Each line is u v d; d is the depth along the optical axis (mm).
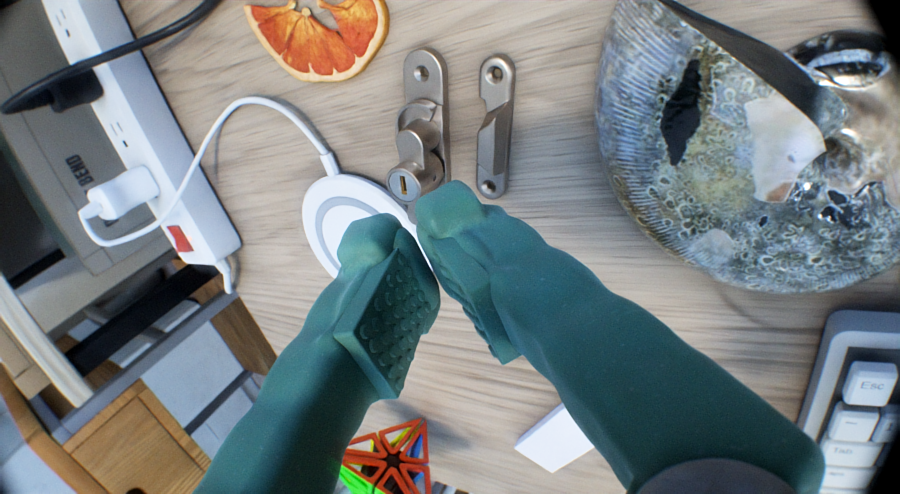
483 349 273
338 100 219
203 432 2524
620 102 138
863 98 105
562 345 63
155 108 287
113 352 411
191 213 311
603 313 65
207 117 282
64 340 899
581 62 154
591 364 58
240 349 1273
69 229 421
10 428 1868
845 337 138
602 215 183
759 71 112
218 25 231
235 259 374
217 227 328
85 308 964
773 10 116
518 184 195
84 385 378
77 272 1027
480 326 87
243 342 1227
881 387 127
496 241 94
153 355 680
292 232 306
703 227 143
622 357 57
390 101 204
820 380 153
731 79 111
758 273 144
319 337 89
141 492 949
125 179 283
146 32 266
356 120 221
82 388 376
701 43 111
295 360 88
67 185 419
